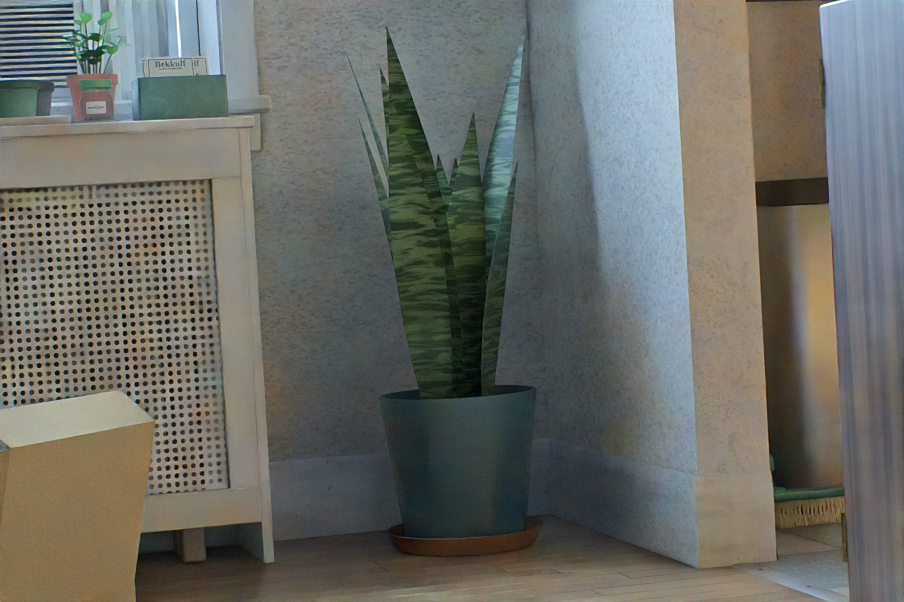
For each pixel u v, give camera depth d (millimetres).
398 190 3495
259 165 3799
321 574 3412
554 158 3829
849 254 1860
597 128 3600
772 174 4071
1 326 3515
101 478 2841
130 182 3499
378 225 3860
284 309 3816
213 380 3783
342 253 3843
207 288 3539
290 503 3815
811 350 3746
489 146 3706
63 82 3775
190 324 3533
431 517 3538
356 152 3847
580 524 3791
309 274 3827
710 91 3260
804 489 3646
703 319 3263
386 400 3565
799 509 3638
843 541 1902
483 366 3601
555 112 3807
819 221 3745
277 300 3812
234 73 3774
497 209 3642
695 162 3255
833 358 3757
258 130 3788
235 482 3546
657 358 3398
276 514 3809
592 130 3625
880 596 1844
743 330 3281
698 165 3256
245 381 3547
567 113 3744
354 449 3855
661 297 3365
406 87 3466
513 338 3934
